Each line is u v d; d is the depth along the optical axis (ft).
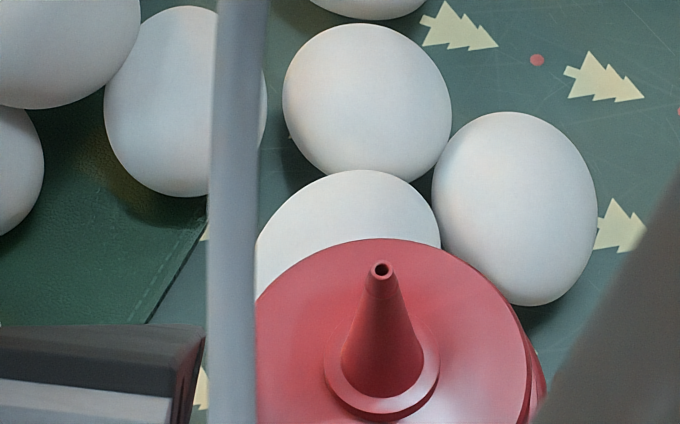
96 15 1.281
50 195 1.415
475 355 0.768
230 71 0.389
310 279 0.782
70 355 0.605
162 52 1.325
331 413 0.752
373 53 1.332
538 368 0.822
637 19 1.542
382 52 1.335
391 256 0.789
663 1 1.553
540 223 1.287
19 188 1.321
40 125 1.447
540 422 0.229
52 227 1.401
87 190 1.419
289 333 0.769
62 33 1.261
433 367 0.752
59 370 0.607
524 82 1.504
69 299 1.371
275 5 1.529
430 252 0.791
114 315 1.367
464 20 1.532
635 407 0.200
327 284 0.781
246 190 0.399
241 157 0.396
